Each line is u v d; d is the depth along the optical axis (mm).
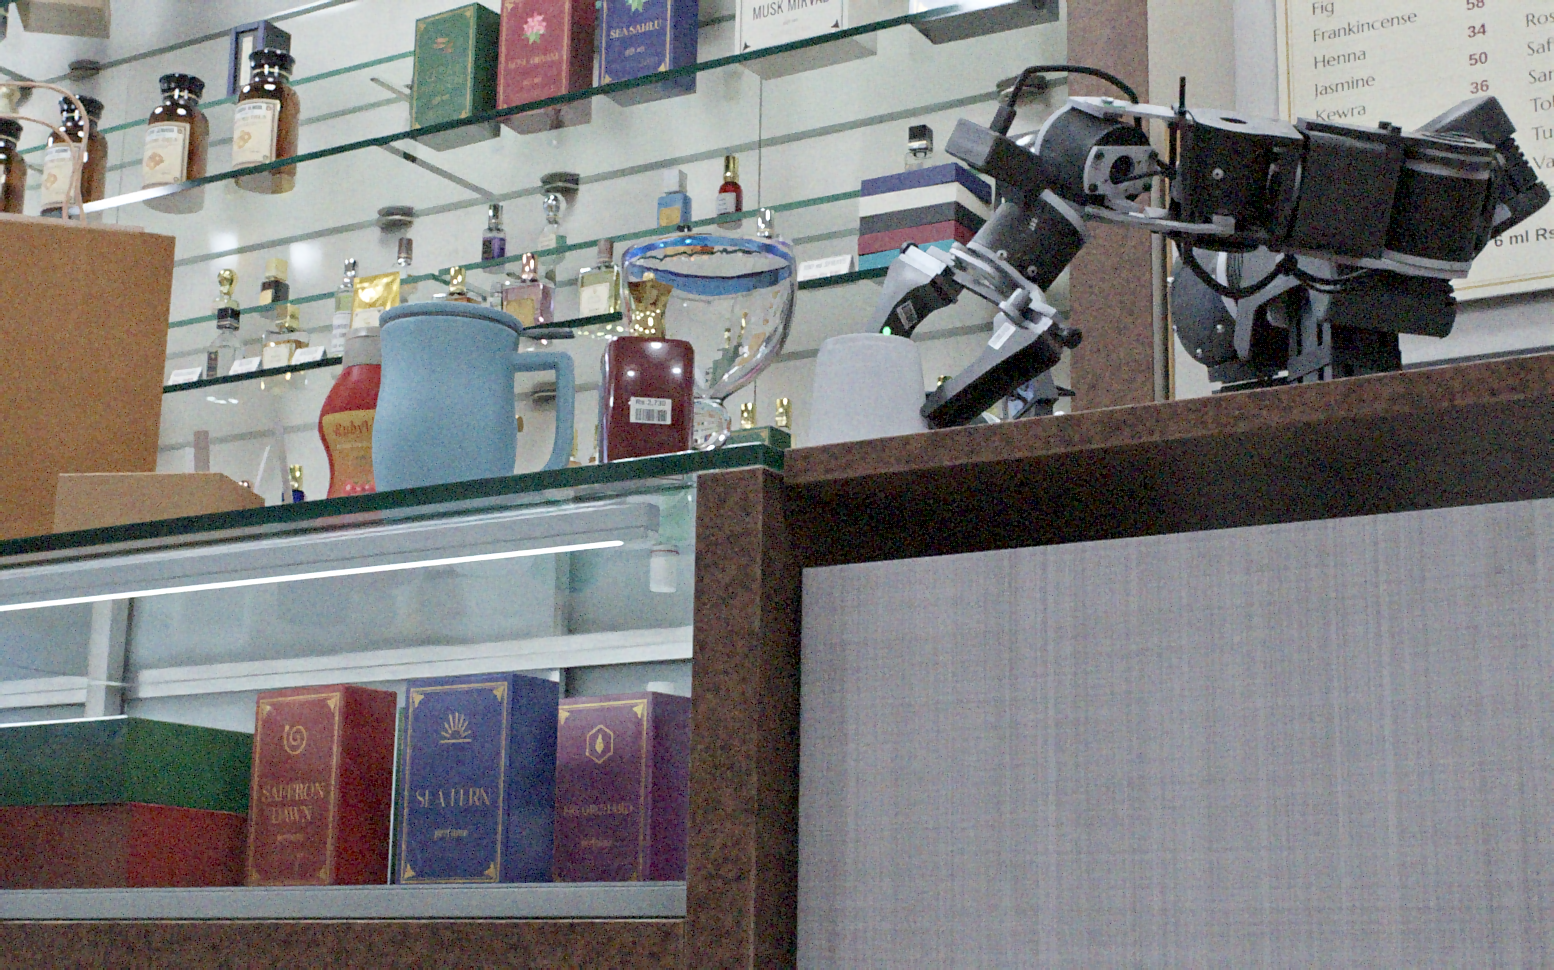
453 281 3029
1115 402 2407
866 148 2956
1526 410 996
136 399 1710
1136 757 1055
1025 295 1382
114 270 1725
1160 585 1064
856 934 1113
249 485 3317
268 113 3237
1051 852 1068
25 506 1675
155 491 1539
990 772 1092
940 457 1120
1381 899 984
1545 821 954
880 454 1139
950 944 1086
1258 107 2682
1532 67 2499
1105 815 1057
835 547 1213
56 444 1689
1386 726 997
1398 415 1008
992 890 1080
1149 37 2478
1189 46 2582
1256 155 1415
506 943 1185
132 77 3740
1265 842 1015
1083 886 1056
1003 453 1102
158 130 3332
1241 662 1037
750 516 1155
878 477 1145
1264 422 1036
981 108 2876
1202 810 1033
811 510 1196
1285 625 1029
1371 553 1015
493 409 1406
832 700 1145
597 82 3215
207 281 3555
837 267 2668
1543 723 962
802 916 1131
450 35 3061
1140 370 2399
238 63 3456
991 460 1106
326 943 1248
